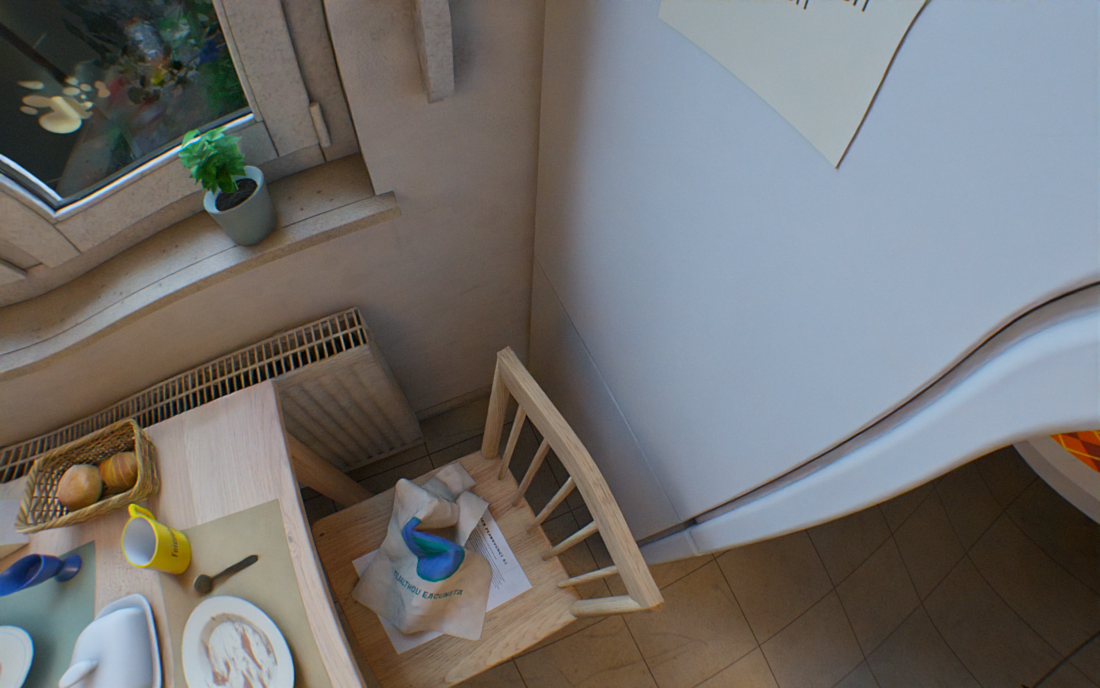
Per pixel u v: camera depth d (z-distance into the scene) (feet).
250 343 2.769
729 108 1.074
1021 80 0.448
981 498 4.376
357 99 1.821
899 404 0.876
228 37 1.537
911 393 0.831
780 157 0.987
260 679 1.594
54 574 1.637
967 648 3.534
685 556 2.423
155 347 2.357
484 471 3.165
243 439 2.220
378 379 3.055
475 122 2.194
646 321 1.959
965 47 0.481
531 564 2.870
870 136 0.729
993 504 4.326
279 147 2.146
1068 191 0.444
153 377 2.539
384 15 1.552
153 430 2.191
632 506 3.025
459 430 4.835
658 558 2.870
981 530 4.164
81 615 1.635
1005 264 0.532
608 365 2.562
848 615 3.834
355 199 2.288
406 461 4.647
